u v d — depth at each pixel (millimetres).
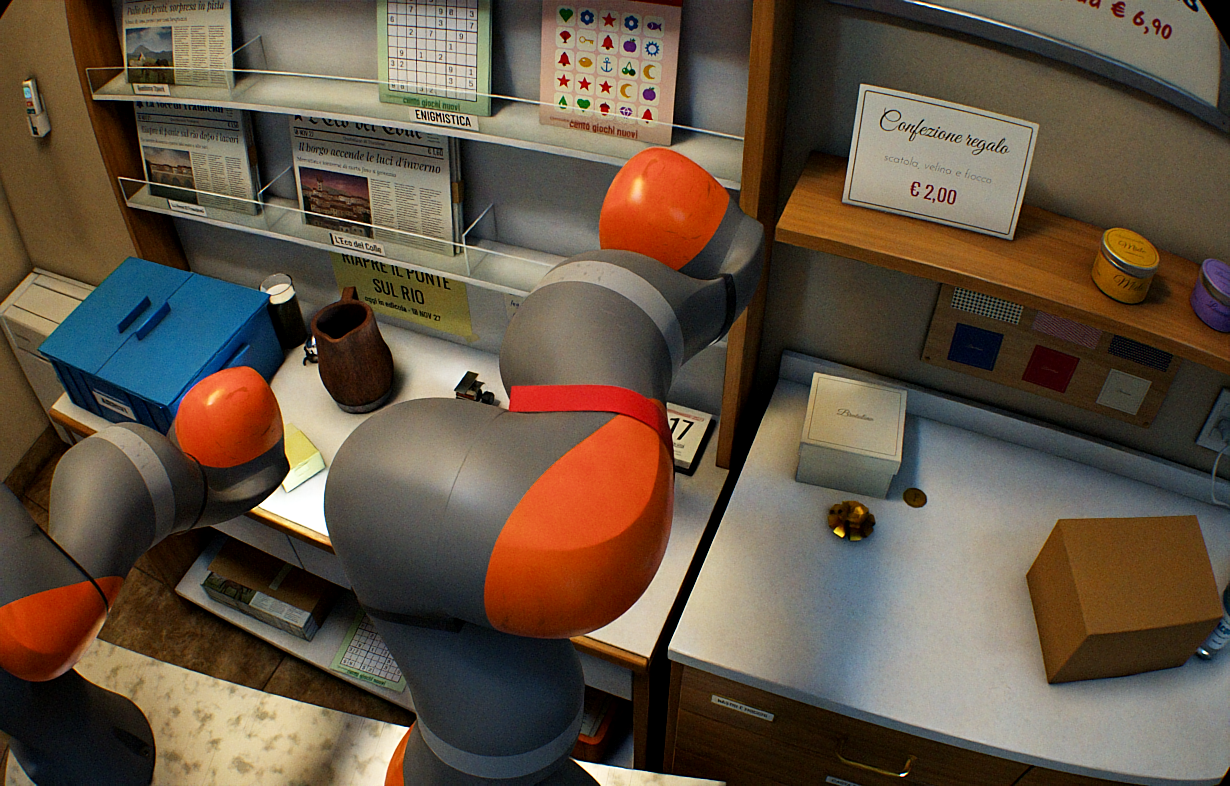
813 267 1227
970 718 969
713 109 1091
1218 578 1062
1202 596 905
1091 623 902
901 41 943
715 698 1113
